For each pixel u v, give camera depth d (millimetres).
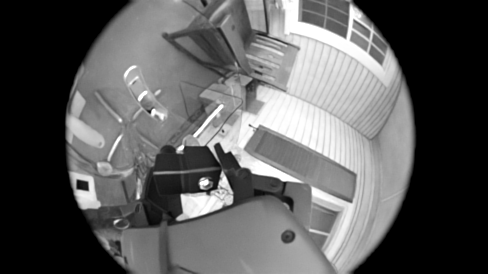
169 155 78
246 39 704
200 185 76
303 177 861
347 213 552
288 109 1423
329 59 774
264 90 1712
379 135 692
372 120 757
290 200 54
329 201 720
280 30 840
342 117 1219
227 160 76
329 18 320
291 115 1372
